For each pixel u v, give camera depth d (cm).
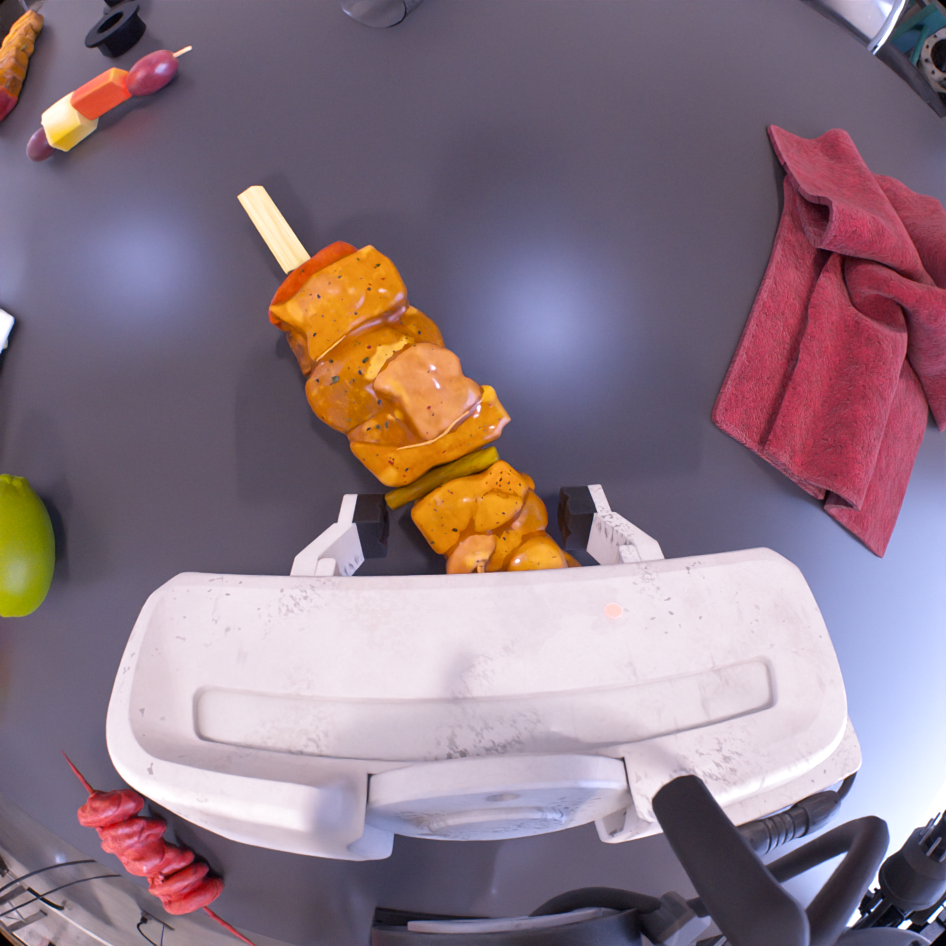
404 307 16.1
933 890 45.9
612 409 19.7
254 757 8.2
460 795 7.1
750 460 20.3
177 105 17.2
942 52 49.0
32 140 13.8
